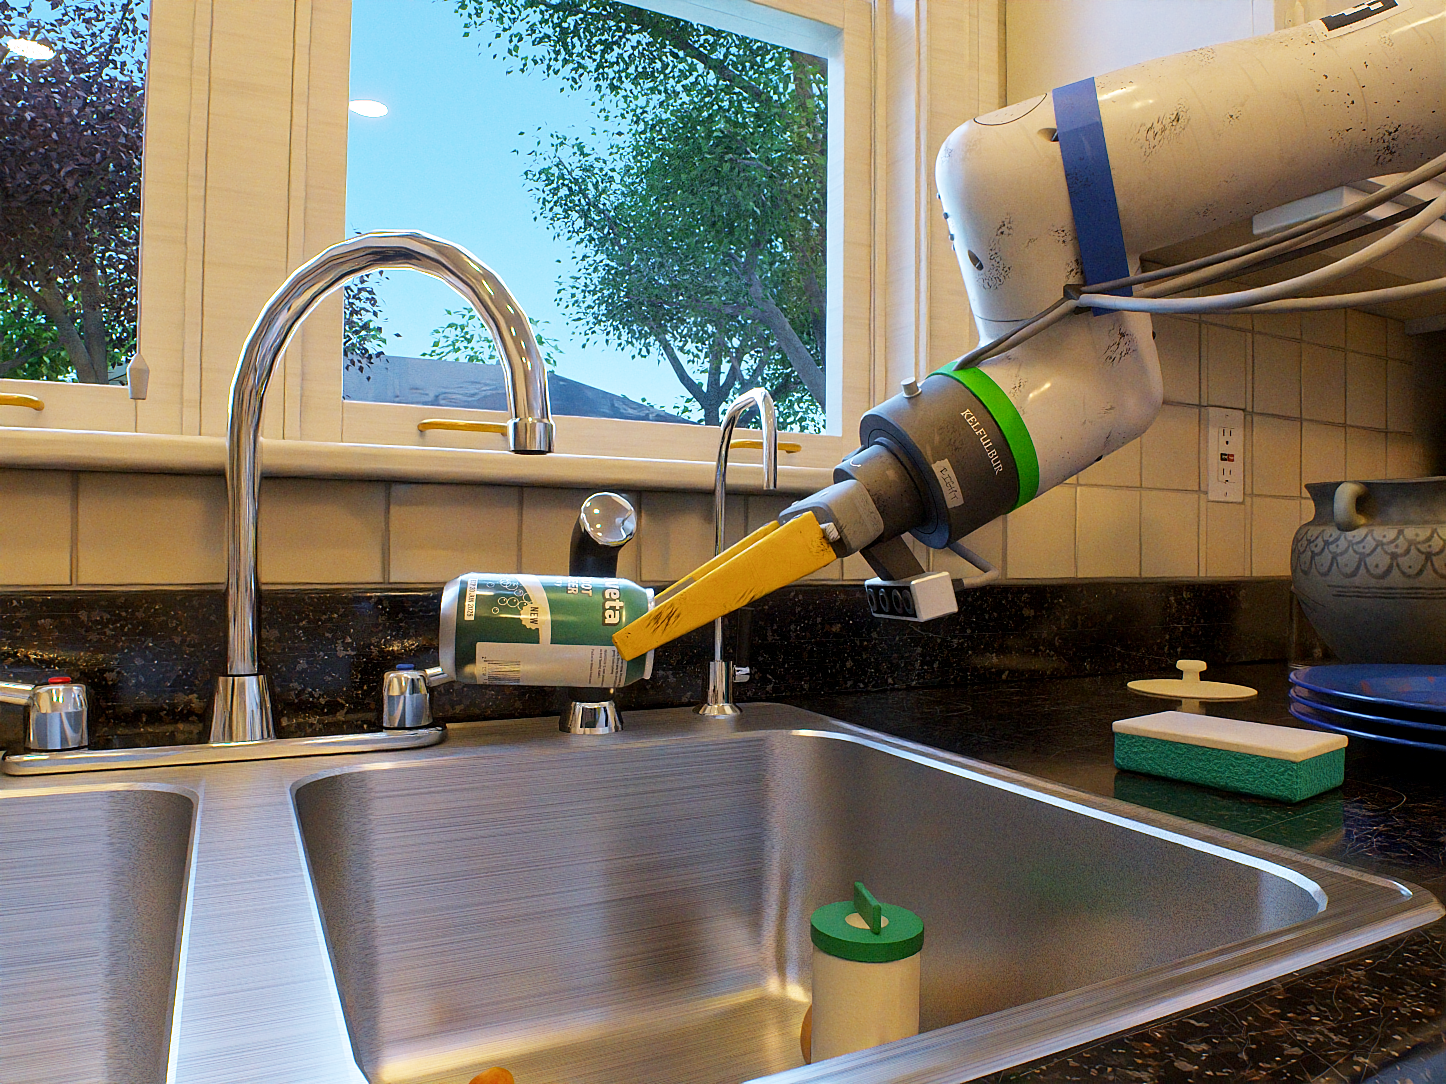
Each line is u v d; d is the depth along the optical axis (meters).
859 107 1.001
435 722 0.654
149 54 0.638
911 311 0.964
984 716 0.787
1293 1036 0.264
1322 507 0.866
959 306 0.968
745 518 0.873
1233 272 0.529
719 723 0.733
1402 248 0.906
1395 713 0.603
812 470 0.858
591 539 0.665
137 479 0.656
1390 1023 0.269
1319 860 0.406
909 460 0.590
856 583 0.928
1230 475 1.176
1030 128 0.536
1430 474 1.400
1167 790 0.544
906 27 0.970
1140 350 0.588
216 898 0.355
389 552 0.733
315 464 0.672
